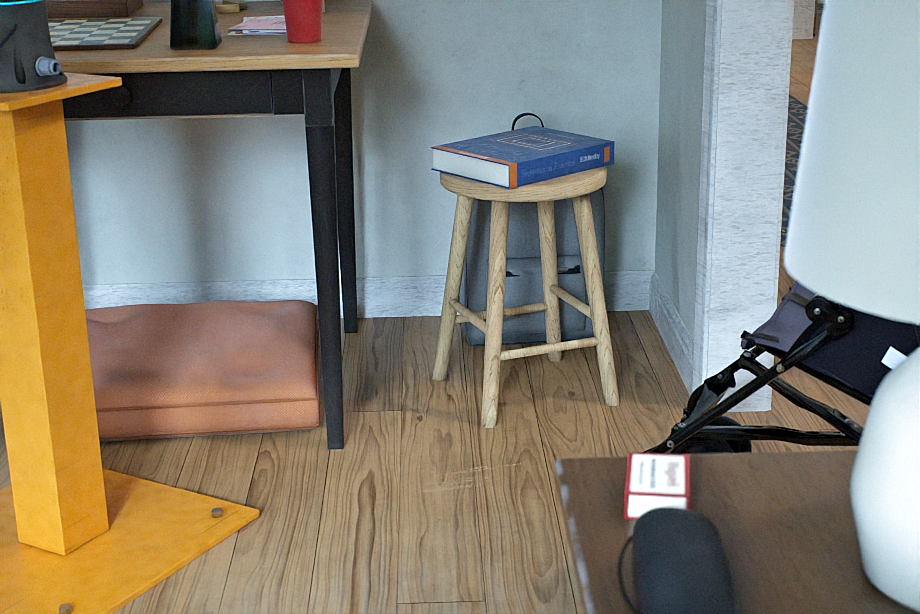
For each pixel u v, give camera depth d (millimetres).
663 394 2829
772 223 2619
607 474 1104
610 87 3163
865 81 788
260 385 2650
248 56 2317
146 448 2627
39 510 2213
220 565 2204
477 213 2999
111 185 3202
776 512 1038
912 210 774
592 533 1013
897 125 773
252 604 2092
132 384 2639
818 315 1838
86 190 3204
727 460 1124
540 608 2066
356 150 3192
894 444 884
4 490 2441
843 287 815
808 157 850
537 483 2458
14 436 2191
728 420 2425
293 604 2089
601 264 3066
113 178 3197
